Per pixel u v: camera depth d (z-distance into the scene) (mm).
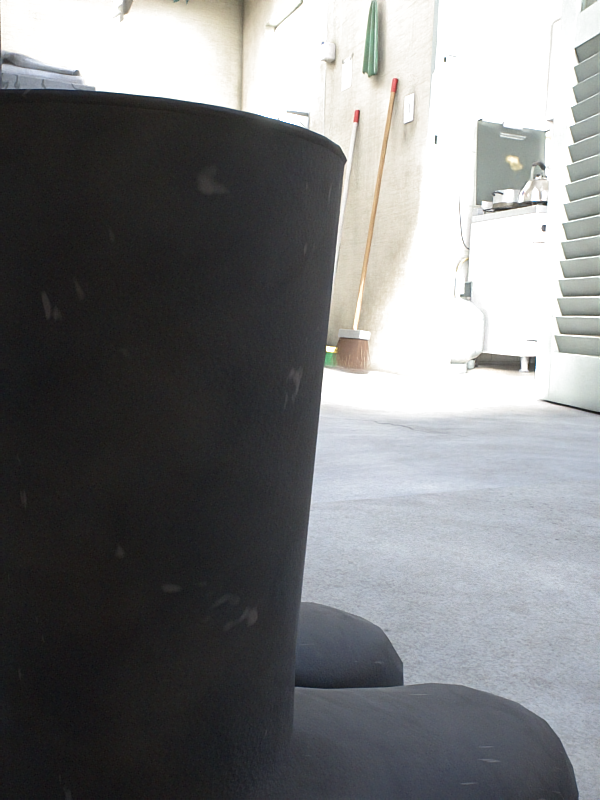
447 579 765
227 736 231
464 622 658
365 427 1790
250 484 218
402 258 3389
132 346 195
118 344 194
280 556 235
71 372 194
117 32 4904
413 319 3316
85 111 182
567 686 549
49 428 198
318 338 237
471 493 1145
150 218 189
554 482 1242
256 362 212
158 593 210
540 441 1662
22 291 192
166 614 212
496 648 608
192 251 195
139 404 198
